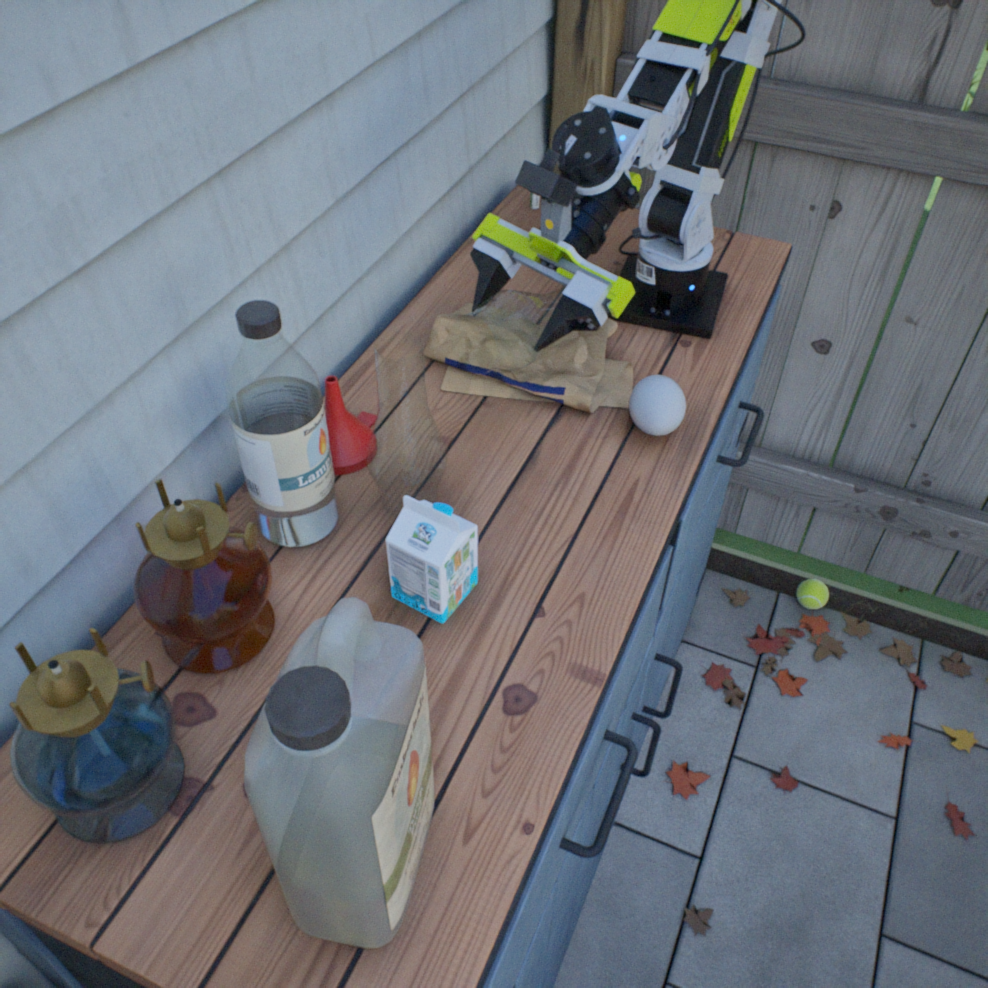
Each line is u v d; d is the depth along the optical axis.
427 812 0.696
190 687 0.817
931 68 1.364
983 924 1.568
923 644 1.977
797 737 1.809
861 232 1.561
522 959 0.834
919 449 1.790
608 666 0.841
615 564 0.926
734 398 1.169
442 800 0.748
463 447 1.044
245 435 0.830
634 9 1.477
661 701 1.860
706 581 2.081
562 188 0.870
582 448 1.046
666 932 1.548
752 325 1.221
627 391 1.114
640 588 0.905
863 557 2.024
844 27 1.374
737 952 1.528
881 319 1.648
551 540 0.947
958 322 1.596
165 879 0.700
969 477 1.786
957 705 1.867
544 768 0.769
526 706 0.810
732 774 1.750
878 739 1.810
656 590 0.964
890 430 1.789
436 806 0.747
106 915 0.681
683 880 1.609
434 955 0.665
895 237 1.544
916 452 1.797
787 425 1.877
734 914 1.570
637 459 1.035
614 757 1.122
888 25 1.350
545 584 0.907
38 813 0.734
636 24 1.490
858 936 1.550
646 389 1.029
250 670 0.831
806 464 1.902
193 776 0.758
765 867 1.628
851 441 1.841
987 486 1.783
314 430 0.846
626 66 1.501
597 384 1.104
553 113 1.550
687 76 0.948
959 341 1.617
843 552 2.037
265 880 0.703
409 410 1.087
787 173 1.547
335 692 0.502
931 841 1.668
